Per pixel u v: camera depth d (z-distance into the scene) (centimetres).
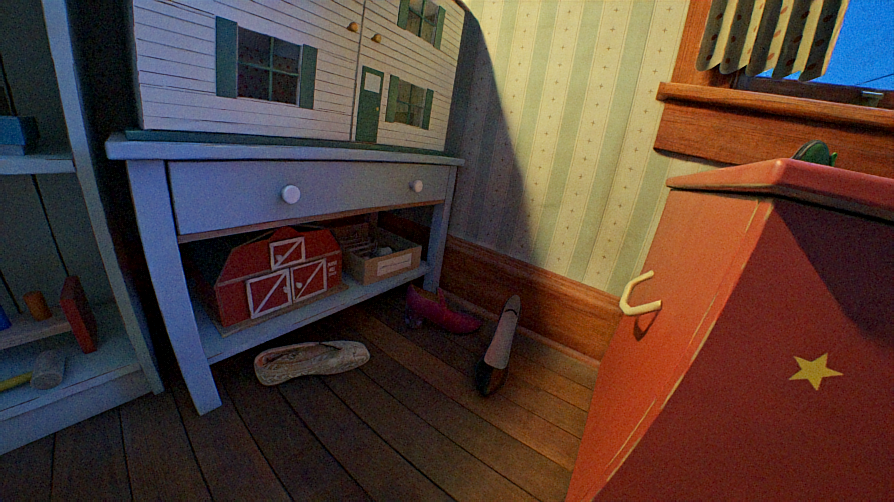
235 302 47.4
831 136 35.7
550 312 76.4
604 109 59.6
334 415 46.7
